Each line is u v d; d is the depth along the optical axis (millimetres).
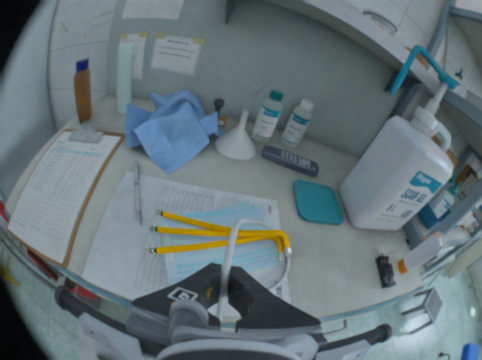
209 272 111
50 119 354
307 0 225
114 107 376
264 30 380
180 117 315
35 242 75
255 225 285
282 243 263
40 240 85
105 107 360
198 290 83
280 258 250
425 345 753
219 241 226
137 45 337
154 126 303
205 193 307
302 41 406
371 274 296
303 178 445
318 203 391
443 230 313
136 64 376
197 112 360
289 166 444
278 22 367
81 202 176
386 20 279
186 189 297
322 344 57
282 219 330
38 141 293
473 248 1301
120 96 336
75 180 189
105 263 149
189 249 203
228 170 372
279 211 341
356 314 225
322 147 619
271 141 521
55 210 134
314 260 286
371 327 914
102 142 275
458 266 1440
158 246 200
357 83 491
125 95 345
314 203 387
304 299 228
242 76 464
